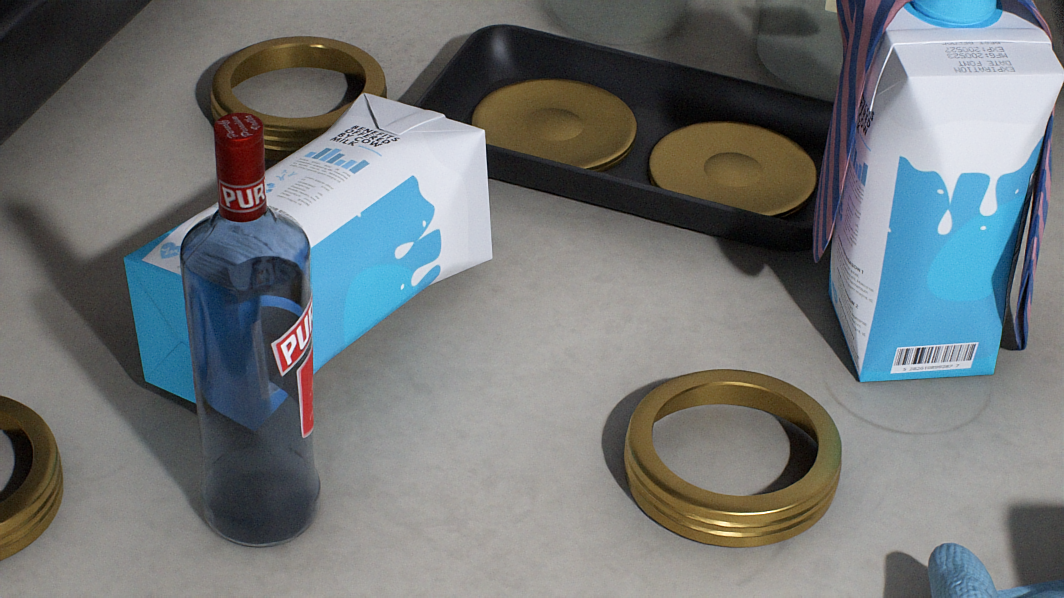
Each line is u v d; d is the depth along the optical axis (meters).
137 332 0.725
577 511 0.706
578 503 0.709
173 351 0.716
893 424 0.746
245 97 0.894
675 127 0.880
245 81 0.903
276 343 0.633
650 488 0.696
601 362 0.767
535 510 0.706
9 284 0.788
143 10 0.947
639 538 0.697
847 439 0.739
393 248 0.735
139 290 0.712
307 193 0.726
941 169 0.696
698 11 0.963
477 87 0.894
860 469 0.727
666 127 0.880
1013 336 0.787
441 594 0.674
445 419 0.739
